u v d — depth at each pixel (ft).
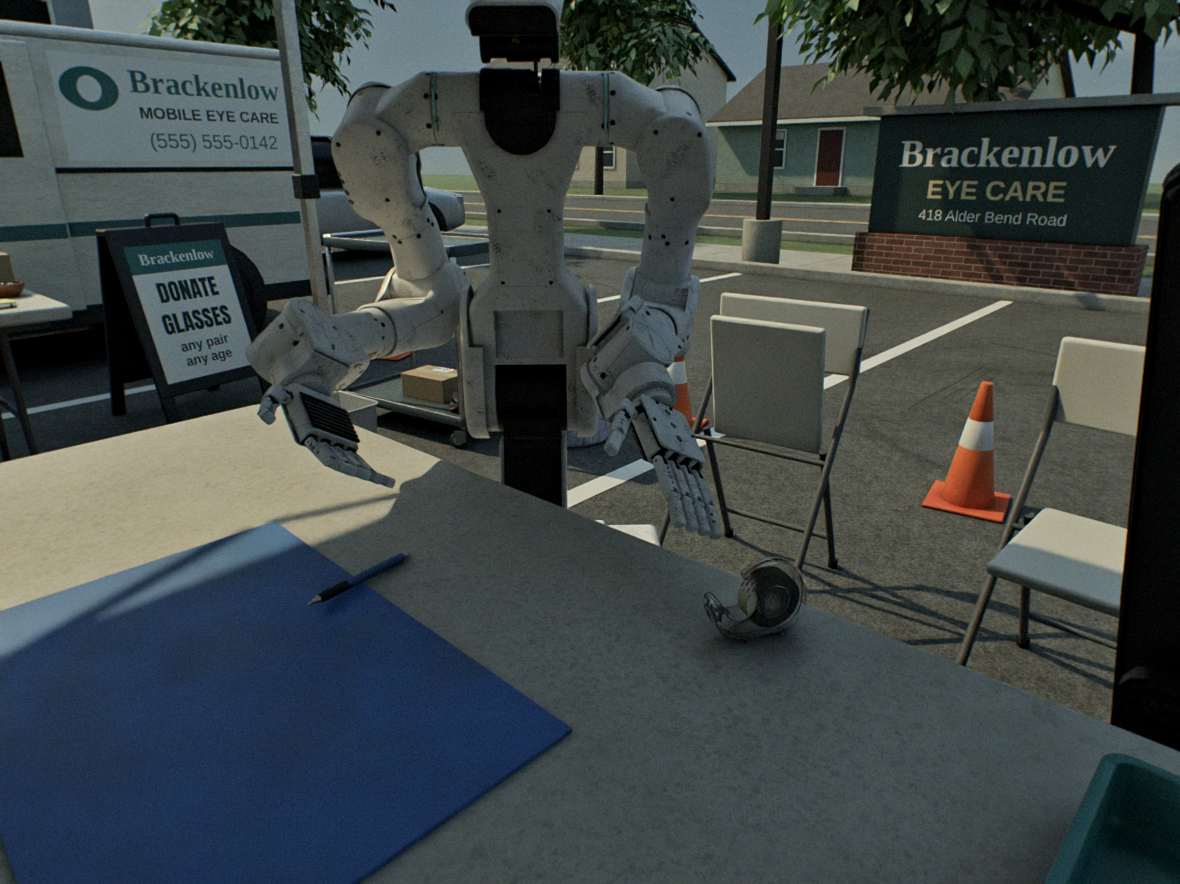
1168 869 1.578
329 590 2.531
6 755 1.886
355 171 3.622
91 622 2.433
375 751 1.896
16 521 3.151
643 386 2.920
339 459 2.828
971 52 23.576
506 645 2.333
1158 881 1.552
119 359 11.908
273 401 2.796
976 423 8.628
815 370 6.396
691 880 1.568
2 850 1.640
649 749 1.918
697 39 83.372
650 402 2.873
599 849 1.639
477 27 3.335
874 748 1.920
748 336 6.629
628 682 2.166
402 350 3.886
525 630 2.408
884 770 1.850
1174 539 2.371
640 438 2.789
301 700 2.077
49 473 3.640
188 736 1.947
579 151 3.591
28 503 3.318
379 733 1.956
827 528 7.242
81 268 14.215
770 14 24.654
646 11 82.676
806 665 2.237
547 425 4.154
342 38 43.522
